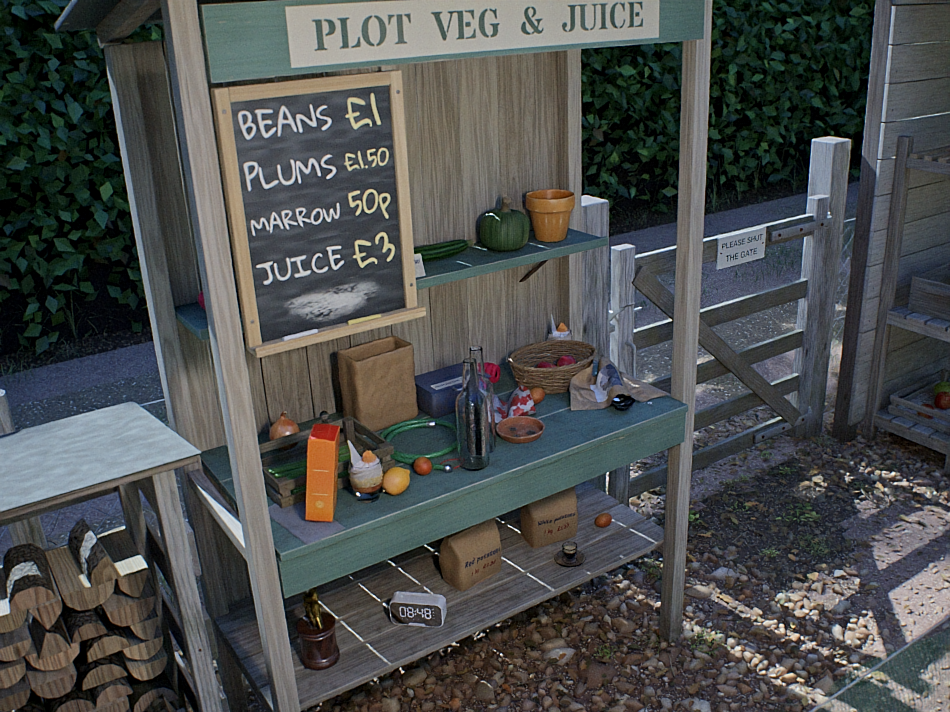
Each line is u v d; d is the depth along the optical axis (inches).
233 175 64.19
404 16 67.98
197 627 75.87
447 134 98.88
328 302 71.75
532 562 105.63
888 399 161.29
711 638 112.94
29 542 89.10
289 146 66.25
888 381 159.60
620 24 79.28
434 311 104.73
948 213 154.90
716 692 105.13
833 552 128.72
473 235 104.63
